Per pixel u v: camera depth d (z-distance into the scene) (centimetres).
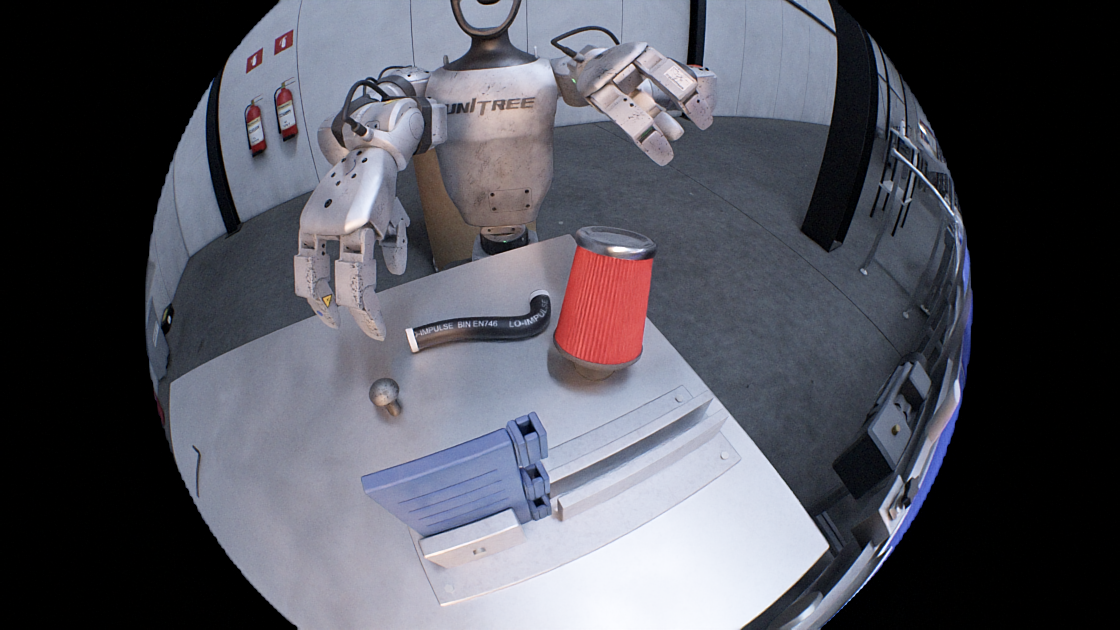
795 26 369.1
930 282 195.4
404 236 34.5
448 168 57.9
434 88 48.9
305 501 26.5
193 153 165.9
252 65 161.6
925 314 166.8
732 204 249.1
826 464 109.4
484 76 48.1
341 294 25.9
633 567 24.6
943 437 23.8
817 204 206.9
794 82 454.5
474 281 49.4
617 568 24.6
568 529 26.4
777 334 159.3
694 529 26.6
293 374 37.5
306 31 178.5
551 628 20.7
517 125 52.3
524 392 37.2
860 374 138.5
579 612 21.8
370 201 25.0
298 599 17.5
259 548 20.3
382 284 185.0
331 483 28.5
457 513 19.7
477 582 22.8
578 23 292.3
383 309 45.6
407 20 225.8
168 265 170.2
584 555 25.0
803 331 160.2
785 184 287.0
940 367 39.2
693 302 175.0
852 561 23.0
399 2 208.7
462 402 36.2
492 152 55.2
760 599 20.2
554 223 223.7
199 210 211.2
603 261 31.1
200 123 149.5
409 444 32.6
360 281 25.5
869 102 129.8
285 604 15.5
